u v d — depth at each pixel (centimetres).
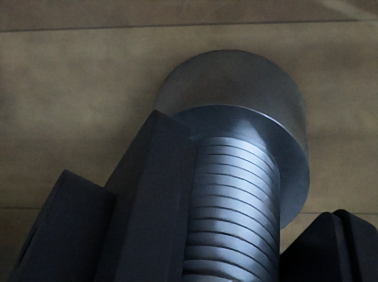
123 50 11.4
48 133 12.7
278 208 9.4
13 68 11.9
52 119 12.5
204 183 8.8
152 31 11.1
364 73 11.1
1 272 15.4
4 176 13.6
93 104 12.2
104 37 11.3
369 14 10.4
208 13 10.8
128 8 10.9
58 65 11.8
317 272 8.0
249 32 10.9
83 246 6.5
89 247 6.5
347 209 12.9
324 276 7.8
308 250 8.5
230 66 10.6
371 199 12.6
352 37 10.7
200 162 9.3
